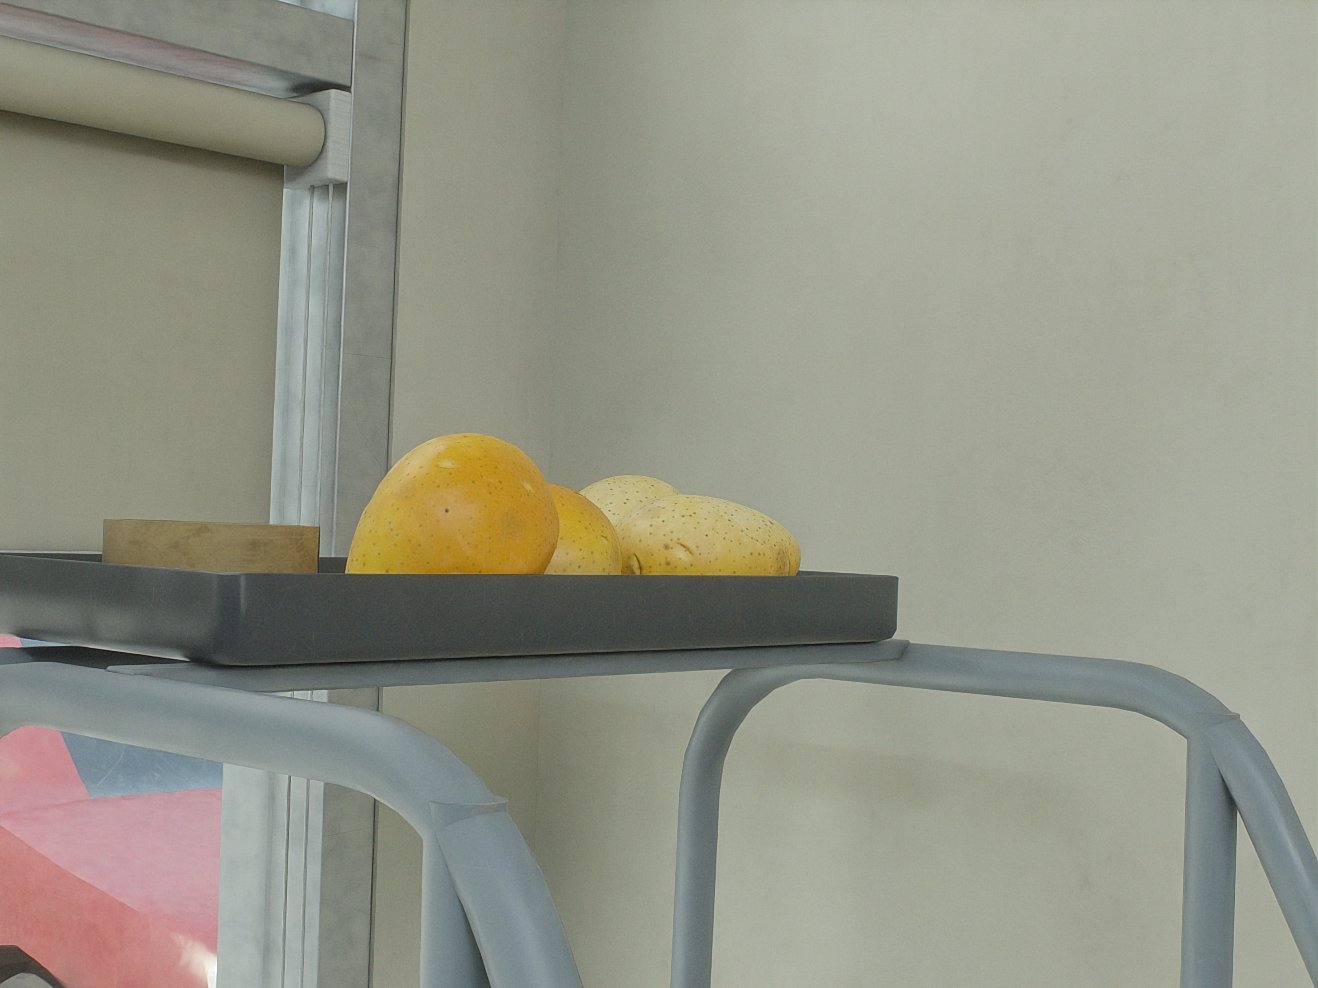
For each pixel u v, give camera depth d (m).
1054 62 1.136
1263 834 0.911
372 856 1.291
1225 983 0.930
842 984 1.216
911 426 1.195
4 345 1.119
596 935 1.359
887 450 1.207
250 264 1.249
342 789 1.271
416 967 1.318
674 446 1.325
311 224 1.269
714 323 1.305
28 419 1.131
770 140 1.278
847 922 1.215
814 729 1.237
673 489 1.105
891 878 1.194
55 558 0.868
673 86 1.337
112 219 1.171
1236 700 1.046
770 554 0.986
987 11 1.168
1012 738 1.140
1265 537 1.039
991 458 1.156
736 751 1.280
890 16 1.216
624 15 1.371
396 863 1.303
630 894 1.338
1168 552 1.077
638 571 0.973
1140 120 1.097
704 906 1.151
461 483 0.805
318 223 1.283
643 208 1.352
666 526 0.970
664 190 1.339
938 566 1.179
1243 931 1.039
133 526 0.789
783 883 1.250
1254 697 1.040
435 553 0.797
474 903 0.548
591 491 1.084
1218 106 1.065
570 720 1.383
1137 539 1.090
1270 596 1.036
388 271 1.292
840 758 1.223
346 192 1.265
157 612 0.732
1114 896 1.091
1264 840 0.911
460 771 0.571
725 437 1.295
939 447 1.181
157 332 1.197
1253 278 1.048
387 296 1.292
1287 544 1.030
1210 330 1.064
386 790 0.577
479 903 0.547
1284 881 0.903
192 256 1.215
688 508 0.978
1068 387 1.123
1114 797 1.094
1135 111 1.099
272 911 1.292
